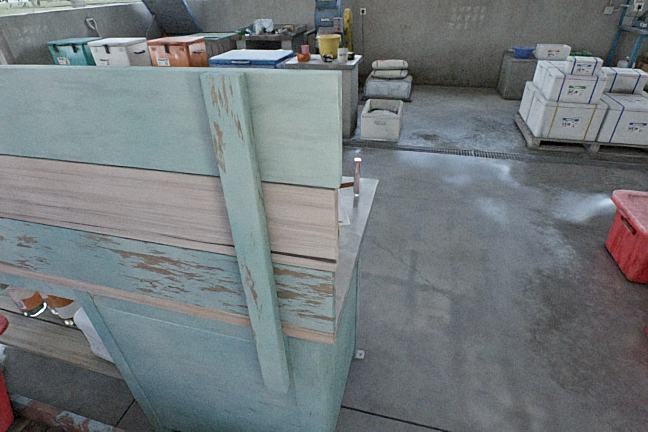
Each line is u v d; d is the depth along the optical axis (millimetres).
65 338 1305
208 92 422
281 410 913
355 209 987
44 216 682
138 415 1325
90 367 1204
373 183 1109
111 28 4995
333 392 1035
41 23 4065
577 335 1569
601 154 3152
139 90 474
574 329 1597
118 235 652
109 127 522
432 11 4820
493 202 2523
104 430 859
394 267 1984
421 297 1791
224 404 980
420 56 5159
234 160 465
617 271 1901
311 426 911
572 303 1725
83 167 581
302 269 575
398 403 1342
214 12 5571
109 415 1327
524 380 1401
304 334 665
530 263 1977
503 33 4741
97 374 1472
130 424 1298
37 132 566
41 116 545
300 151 461
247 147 450
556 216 2356
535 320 1647
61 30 4304
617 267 1927
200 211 565
